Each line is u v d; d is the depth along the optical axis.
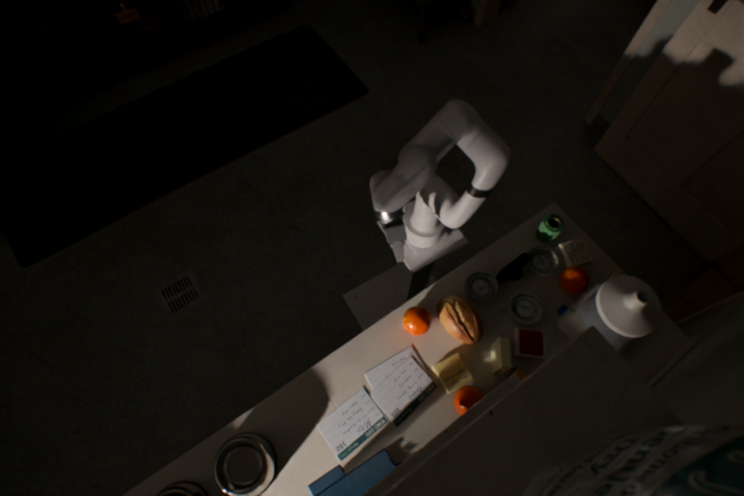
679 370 1.078
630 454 0.344
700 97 1.966
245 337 2.093
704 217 2.225
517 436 0.469
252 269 2.242
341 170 2.524
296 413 1.110
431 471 0.451
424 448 0.746
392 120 2.694
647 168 2.375
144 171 2.465
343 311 2.164
